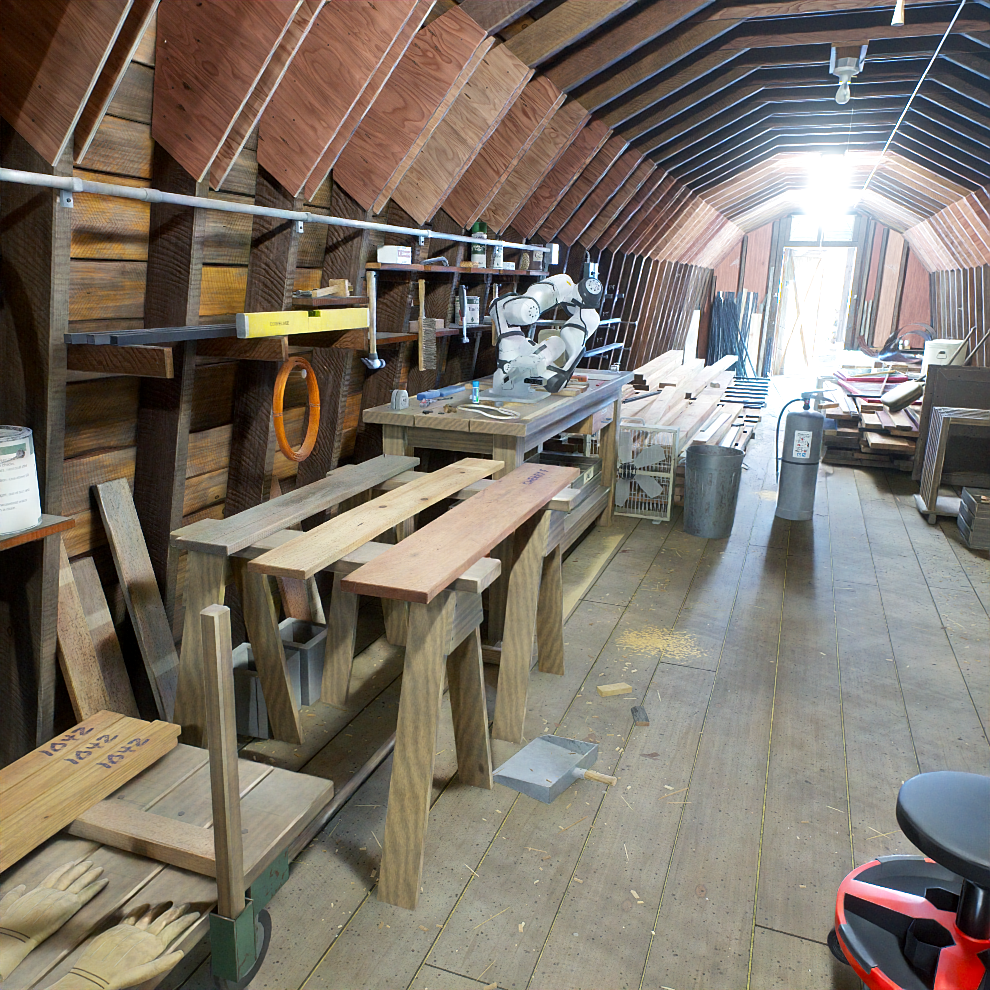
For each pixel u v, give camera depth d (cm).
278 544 196.3
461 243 348.3
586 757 232.7
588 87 354.2
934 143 560.0
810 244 1178.0
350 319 240.3
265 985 161.6
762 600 363.8
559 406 324.4
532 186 371.1
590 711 266.5
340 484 243.8
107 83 157.4
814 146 653.9
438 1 240.5
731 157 603.2
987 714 271.6
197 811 159.0
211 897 137.4
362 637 316.2
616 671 294.2
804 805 221.5
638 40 306.3
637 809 217.7
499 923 178.4
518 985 163.1
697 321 1177.8
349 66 218.7
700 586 378.2
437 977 164.4
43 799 149.1
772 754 244.9
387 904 182.9
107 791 156.6
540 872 193.9
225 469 262.1
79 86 153.0
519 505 225.8
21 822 142.9
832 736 255.6
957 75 413.4
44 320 169.8
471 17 246.0
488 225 380.9
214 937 135.4
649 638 321.6
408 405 317.3
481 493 237.3
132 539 217.9
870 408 661.4
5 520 164.9
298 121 227.1
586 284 340.5
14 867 143.4
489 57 285.2
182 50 189.3
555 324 439.2
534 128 324.8
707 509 445.7
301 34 184.9
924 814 148.4
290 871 192.1
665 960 170.0
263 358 207.0
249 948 138.1
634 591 370.1
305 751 240.0
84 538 214.1
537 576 246.3
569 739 243.0
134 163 195.6
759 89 445.3
